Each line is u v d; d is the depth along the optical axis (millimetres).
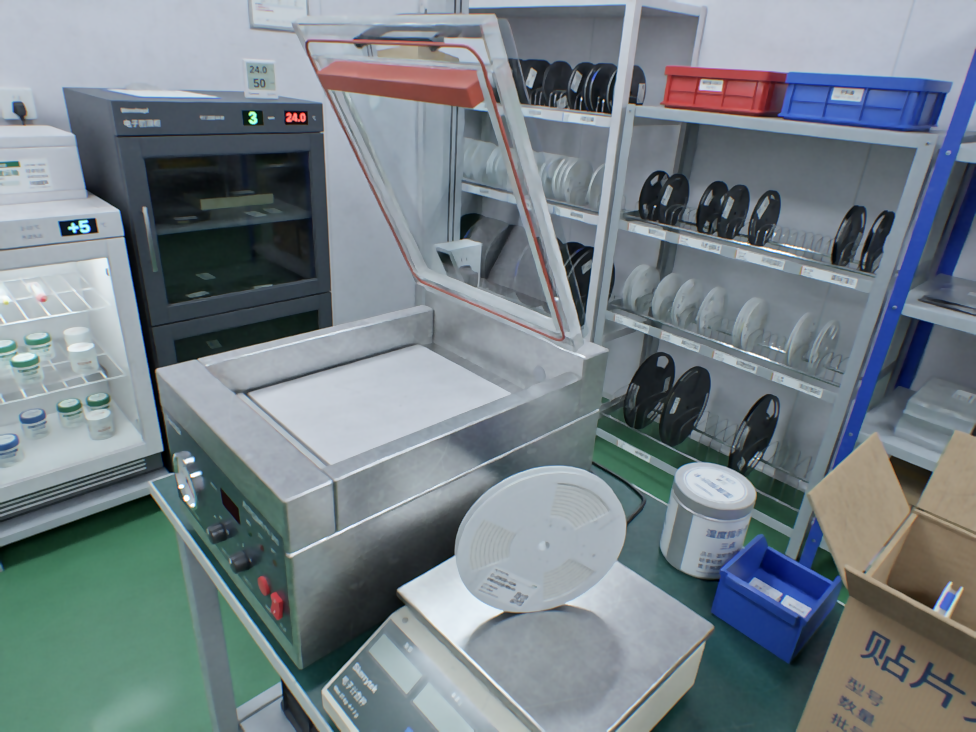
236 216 2049
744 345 2078
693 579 896
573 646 644
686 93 2023
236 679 1552
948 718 567
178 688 1521
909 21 1837
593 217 2304
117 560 1884
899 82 1603
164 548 1941
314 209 2104
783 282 2287
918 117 1649
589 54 2635
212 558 877
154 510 2096
